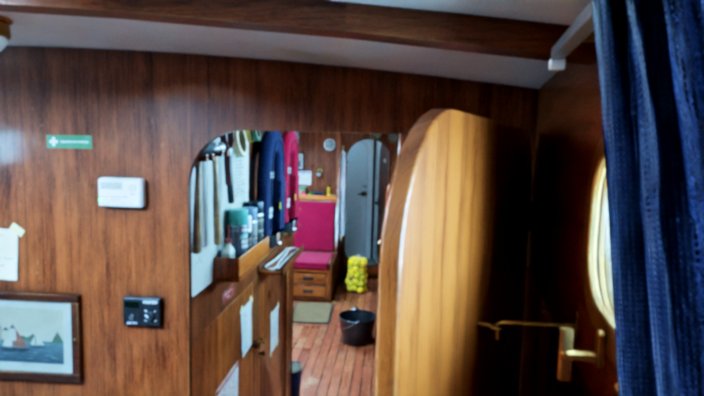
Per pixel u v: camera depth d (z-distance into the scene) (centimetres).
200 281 142.6
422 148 42.7
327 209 593.4
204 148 122.7
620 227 14.9
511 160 85.7
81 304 127.7
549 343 110.8
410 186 40.9
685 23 10.1
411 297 42.6
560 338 45.7
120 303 126.9
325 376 369.4
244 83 118.7
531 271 110.4
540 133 107.1
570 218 72.3
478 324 68.6
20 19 92.1
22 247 127.4
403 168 41.8
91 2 63.8
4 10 68.7
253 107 119.1
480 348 72.1
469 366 66.0
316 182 632.7
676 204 11.8
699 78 10.0
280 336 262.7
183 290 125.2
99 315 127.7
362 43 86.4
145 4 63.3
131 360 128.2
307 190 634.7
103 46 116.9
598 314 47.4
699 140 10.1
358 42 86.0
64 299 126.1
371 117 117.2
